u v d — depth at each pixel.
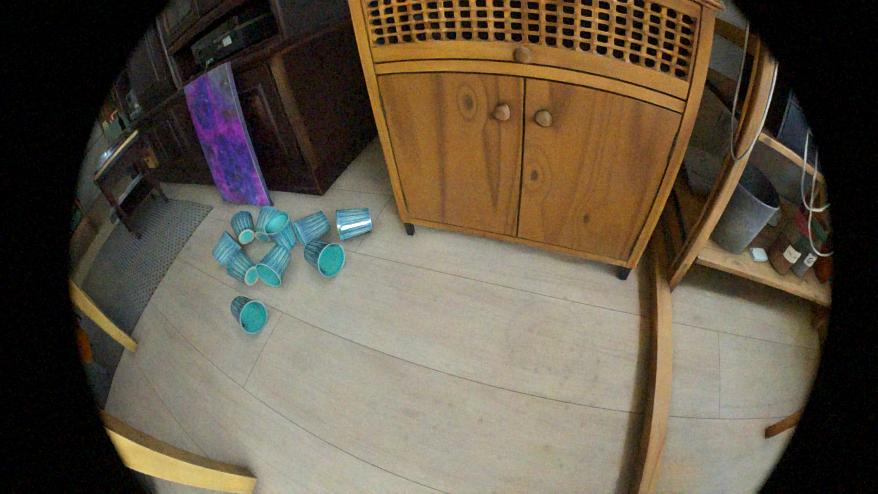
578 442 0.518
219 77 0.691
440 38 0.446
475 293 0.763
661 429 0.459
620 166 0.509
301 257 0.892
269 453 0.533
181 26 0.607
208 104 0.788
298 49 0.736
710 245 0.581
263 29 0.785
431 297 0.767
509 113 0.492
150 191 1.158
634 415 0.528
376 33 0.462
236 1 0.551
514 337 0.682
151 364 0.667
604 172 0.534
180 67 0.860
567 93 0.444
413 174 0.709
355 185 1.081
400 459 0.535
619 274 0.751
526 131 0.532
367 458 0.537
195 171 1.290
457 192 0.710
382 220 0.950
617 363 0.609
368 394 0.627
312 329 0.736
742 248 0.533
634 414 0.530
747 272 0.516
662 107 0.387
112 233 1.326
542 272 0.781
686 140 0.403
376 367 0.665
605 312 0.691
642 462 0.434
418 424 0.580
